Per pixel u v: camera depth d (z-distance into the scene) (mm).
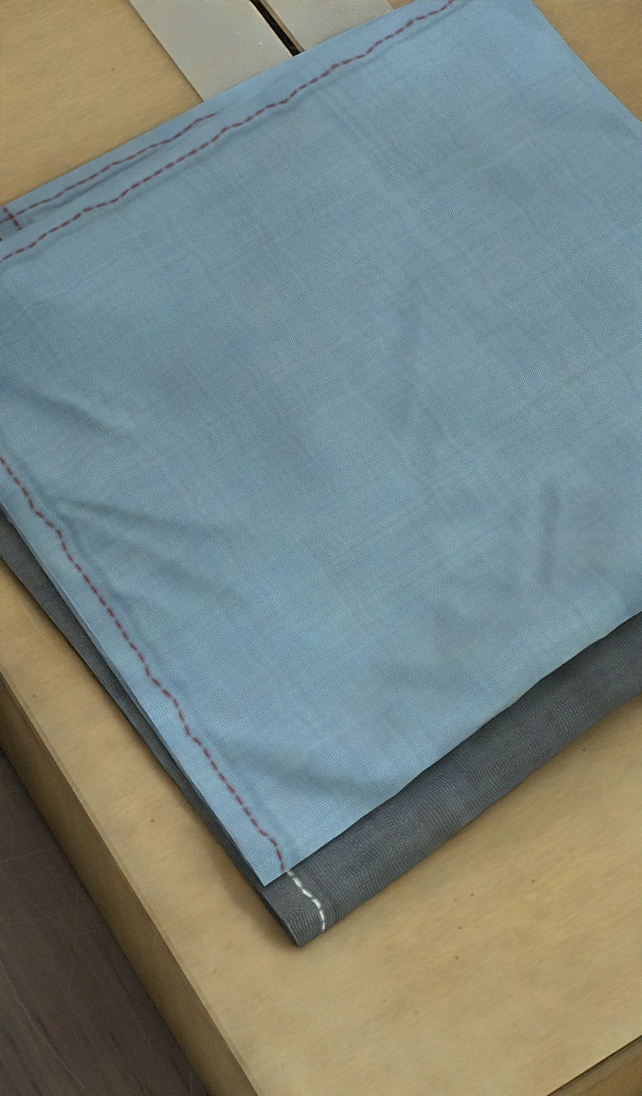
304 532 436
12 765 497
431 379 450
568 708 418
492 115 479
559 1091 400
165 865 414
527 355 452
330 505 438
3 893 490
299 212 469
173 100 494
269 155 475
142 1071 473
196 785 417
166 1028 477
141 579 434
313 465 442
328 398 449
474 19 491
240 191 471
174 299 460
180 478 441
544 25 495
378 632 426
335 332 456
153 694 425
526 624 418
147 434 445
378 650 424
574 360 452
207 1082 454
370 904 411
